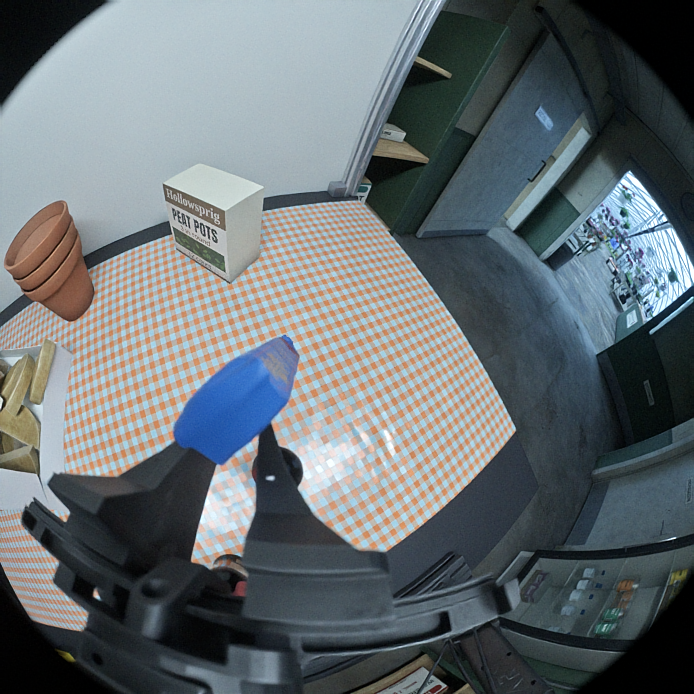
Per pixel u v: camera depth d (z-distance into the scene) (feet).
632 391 6.222
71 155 0.559
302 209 1.962
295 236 1.794
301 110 1.296
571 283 10.364
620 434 6.641
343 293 1.673
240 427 0.228
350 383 1.417
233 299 1.440
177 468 0.226
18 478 0.308
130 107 0.614
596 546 2.443
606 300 13.584
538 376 5.825
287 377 0.309
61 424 0.766
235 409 0.219
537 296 7.732
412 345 1.644
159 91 0.647
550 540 3.720
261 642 0.620
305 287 1.613
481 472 1.383
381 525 1.111
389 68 1.075
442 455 1.369
